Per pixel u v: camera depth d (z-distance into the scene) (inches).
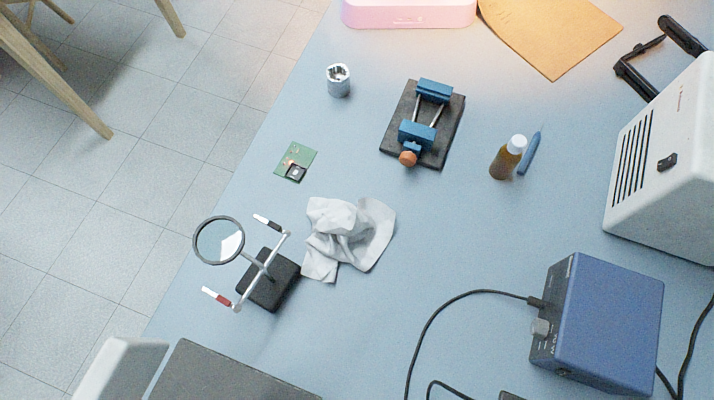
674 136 21.23
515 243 25.86
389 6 30.75
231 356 23.19
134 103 69.96
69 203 62.95
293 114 29.32
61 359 54.56
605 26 32.51
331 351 23.34
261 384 22.08
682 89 22.10
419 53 31.52
